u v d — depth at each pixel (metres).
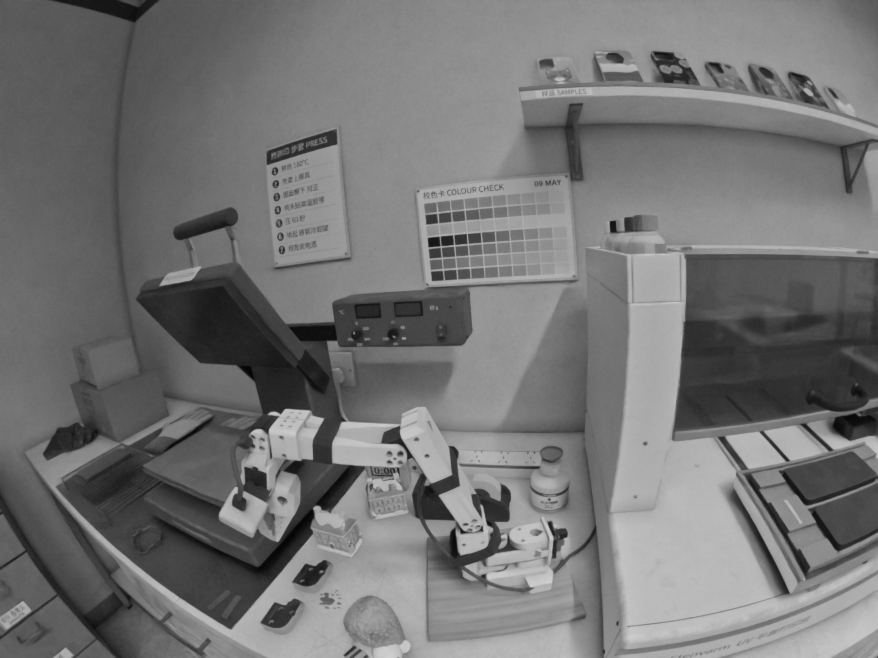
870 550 0.115
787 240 0.530
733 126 0.503
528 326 0.731
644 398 0.329
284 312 0.887
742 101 0.387
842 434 0.325
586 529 0.456
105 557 0.799
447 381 0.805
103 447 0.724
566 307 0.702
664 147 0.578
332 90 0.729
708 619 0.182
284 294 0.875
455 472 0.339
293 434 0.315
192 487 0.437
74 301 0.881
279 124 0.783
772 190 0.520
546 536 0.367
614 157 0.612
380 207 0.761
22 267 0.662
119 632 0.635
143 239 1.013
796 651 0.127
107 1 0.676
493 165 0.680
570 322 0.706
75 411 0.850
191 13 0.783
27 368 0.677
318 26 0.699
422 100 0.685
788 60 0.416
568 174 0.641
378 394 0.861
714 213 0.576
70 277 0.862
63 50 0.595
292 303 0.874
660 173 0.593
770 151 0.501
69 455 0.648
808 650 0.116
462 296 0.601
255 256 0.878
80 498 0.485
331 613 0.346
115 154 0.991
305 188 0.792
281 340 0.546
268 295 0.891
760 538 0.242
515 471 0.609
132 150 0.962
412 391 0.834
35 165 0.652
